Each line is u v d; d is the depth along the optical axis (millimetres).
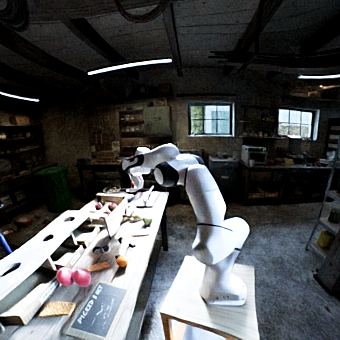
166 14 1029
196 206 552
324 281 1173
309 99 2505
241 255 1740
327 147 2876
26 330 457
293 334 915
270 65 1468
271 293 1184
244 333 455
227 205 2996
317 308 1044
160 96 2990
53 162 3773
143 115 3057
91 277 671
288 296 1132
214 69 2767
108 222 1120
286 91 2590
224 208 541
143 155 797
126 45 1748
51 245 678
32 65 1862
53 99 3239
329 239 1405
